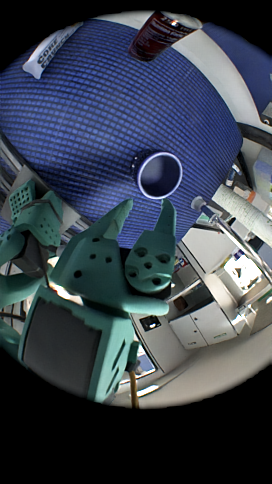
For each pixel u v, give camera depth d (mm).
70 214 181
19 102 51
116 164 191
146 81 116
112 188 215
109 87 108
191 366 290
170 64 96
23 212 75
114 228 91
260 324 291
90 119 131
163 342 647
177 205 312
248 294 608
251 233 619
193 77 119
